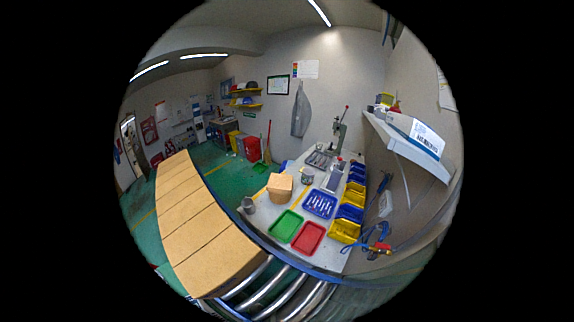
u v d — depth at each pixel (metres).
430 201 0.082
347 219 0.495
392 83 0.486
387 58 0.457
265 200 0.673
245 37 0.897
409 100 0.264
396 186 0.319
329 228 0.486
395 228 0.192
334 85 1.121
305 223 0.521
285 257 0.388
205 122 3.103
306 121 1.560
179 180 0.458
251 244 0.276
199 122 2.632
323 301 0.147
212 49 0.727
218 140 2.912
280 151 2.155
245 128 2.513
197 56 1.099
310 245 0.429
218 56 1.570
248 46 1.051
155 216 0.642
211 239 0.253
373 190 0.598
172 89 1.513
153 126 1.289
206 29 0.365
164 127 1.762
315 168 0.997
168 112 1.728
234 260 0.211
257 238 0.469
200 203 0.374
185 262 0.119
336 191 0.761
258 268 0.326
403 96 0.329
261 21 0.628
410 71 0.168
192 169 0.567
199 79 2.177
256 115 2.118
